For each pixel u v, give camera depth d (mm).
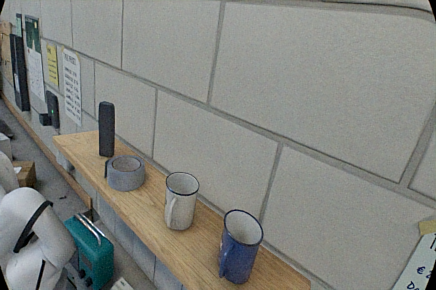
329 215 377
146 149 685
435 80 272
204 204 555
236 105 460
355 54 321
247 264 349
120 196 492
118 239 893
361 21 311
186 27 510
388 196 322
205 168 541
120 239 882
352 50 322
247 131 453
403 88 294
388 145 313
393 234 325
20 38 1288
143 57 624
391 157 313
